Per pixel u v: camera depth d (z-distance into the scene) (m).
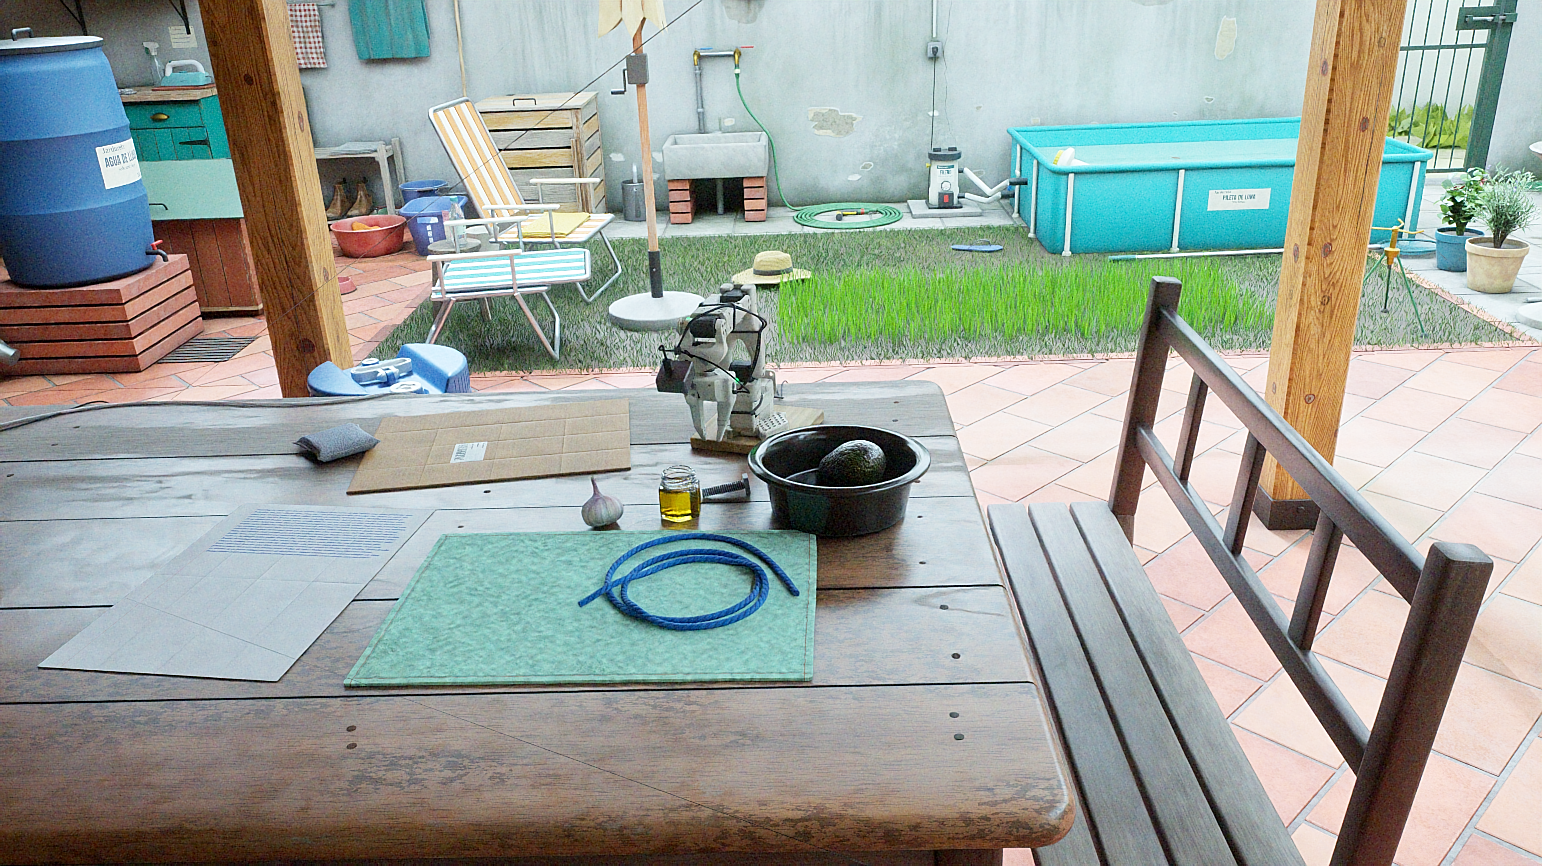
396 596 1.451
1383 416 3.862
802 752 1.143
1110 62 6.916
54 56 4.401
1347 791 2.211
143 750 1.186
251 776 1.141
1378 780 1.287
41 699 1.276
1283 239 5.893
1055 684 1.803
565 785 1.112
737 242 6.405
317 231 2.975
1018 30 6.857
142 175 5.410
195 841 1.071
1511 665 2.561
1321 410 3.036
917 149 7.131
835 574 1.460
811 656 1.289
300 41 6.890
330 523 1.644
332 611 1.422
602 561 1.506
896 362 4.515
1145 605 2.001
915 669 1.266
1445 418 3.827
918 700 1.214
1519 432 3.709
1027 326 4.801
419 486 1.746
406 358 2.752
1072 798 1.078
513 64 6.982
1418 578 1.254
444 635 1.358
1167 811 1.534
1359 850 1.323
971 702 1.207
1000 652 1.290
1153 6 6.793
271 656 1.335
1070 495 3.410
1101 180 5.796
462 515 1.654
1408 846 2.075
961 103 7.022
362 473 1.793
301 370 3.044
